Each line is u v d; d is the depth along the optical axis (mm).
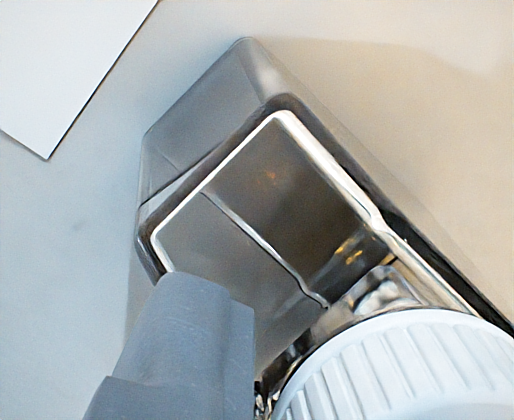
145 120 187
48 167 188
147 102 186
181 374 82
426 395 79
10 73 180
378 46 188
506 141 197
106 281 197
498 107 194
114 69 184
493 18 188
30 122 184
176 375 82
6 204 190
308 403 90
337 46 187
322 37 186
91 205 192
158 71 185
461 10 187
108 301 199
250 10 183
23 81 181
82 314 199
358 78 189
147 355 87
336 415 83
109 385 75
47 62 181
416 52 189
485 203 201
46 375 203
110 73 184
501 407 80
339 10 185
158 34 182
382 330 92
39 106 183
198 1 181
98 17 179
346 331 94
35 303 197
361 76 189
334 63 188
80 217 192
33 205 191
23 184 189
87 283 197
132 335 100
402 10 186
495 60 191
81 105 184
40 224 192
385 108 192
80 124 186
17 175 188
